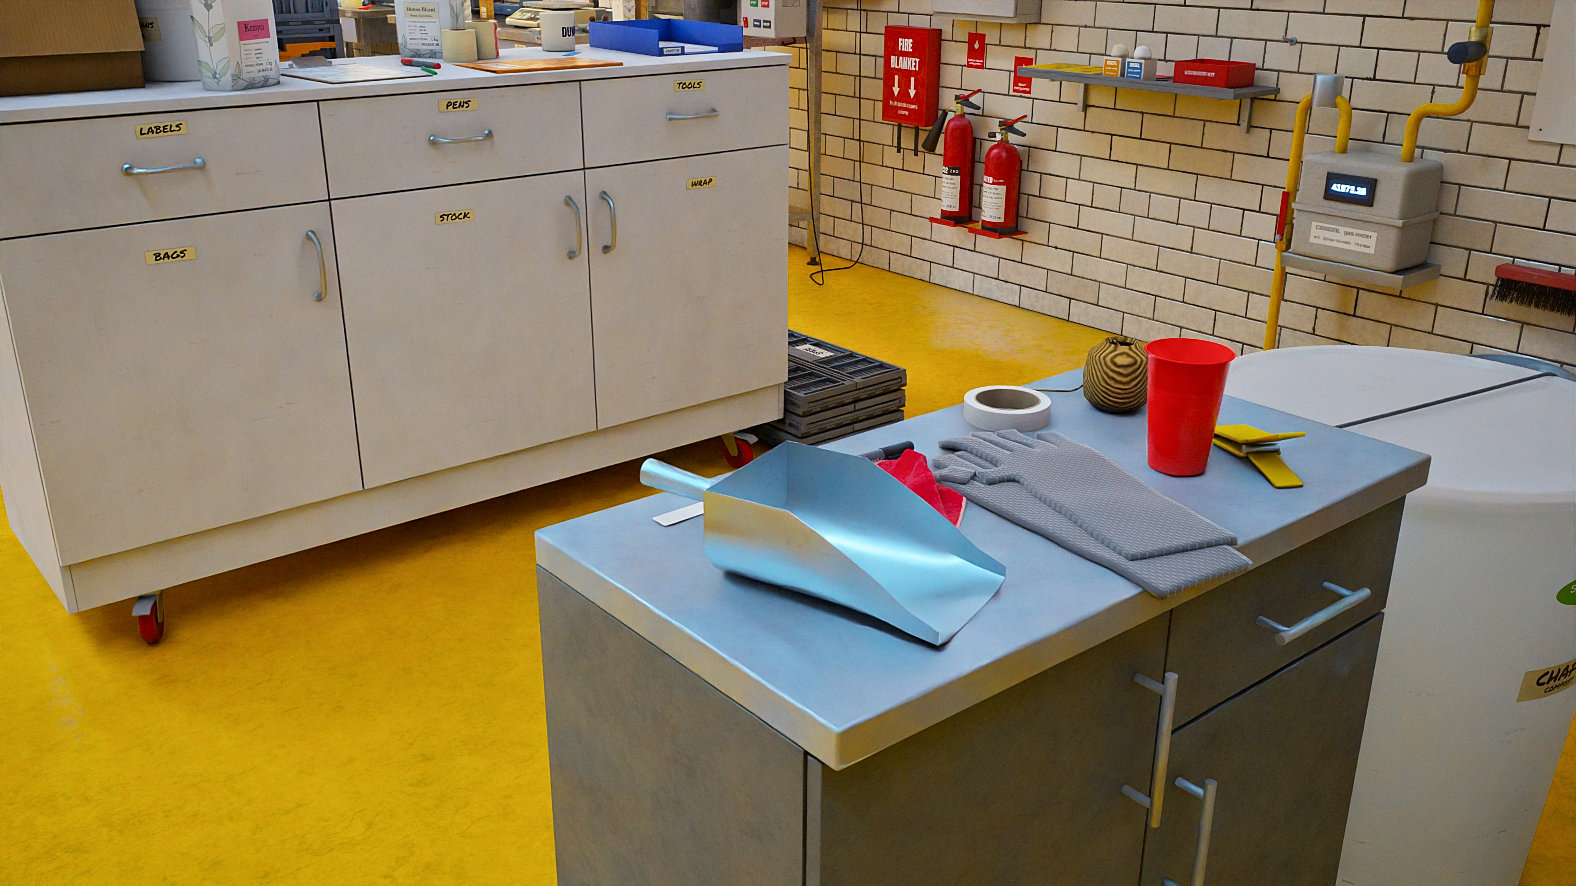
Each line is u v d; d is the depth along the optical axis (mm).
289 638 2833
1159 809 1321
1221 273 4532
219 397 2734
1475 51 3560
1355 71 4025
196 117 2558
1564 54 3570
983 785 1195
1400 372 2100
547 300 3152
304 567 3142
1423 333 4042
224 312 2693
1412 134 3793
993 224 5085
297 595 3012
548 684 1401
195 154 2576
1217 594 1363
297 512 2929
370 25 7905
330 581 3076
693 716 1180
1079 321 5050
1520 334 3827
